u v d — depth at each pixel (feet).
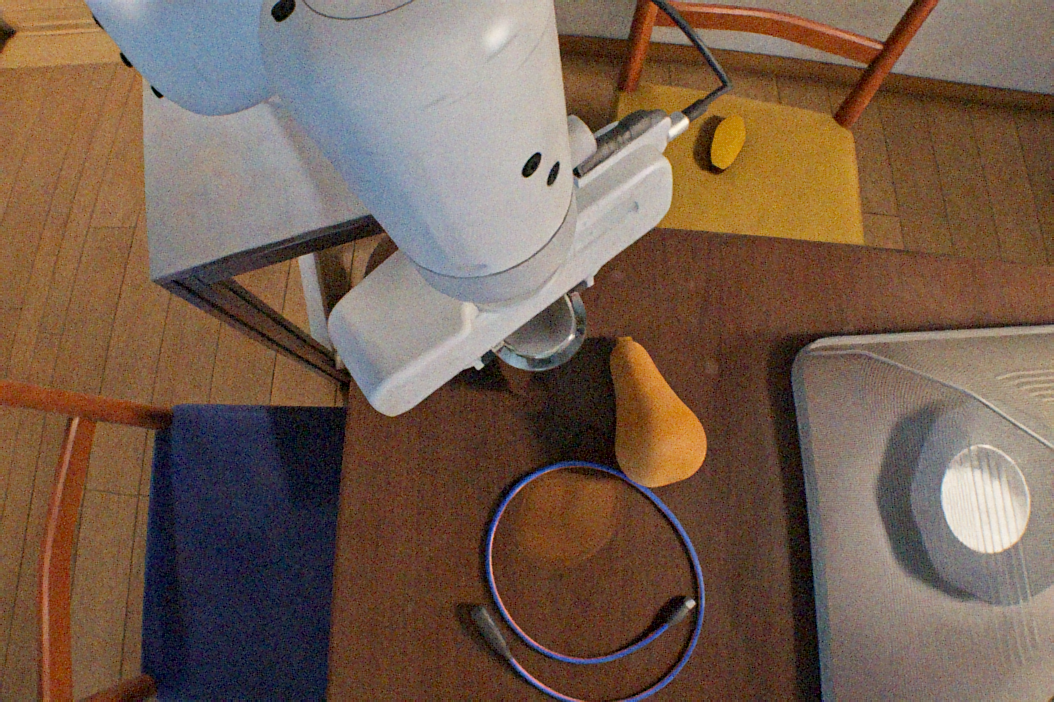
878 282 1.564
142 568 3.693
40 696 1.696
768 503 1.423
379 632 1.358
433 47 0.346
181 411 2.432
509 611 1.370
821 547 1.338
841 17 3.889
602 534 1.410
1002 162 4.422
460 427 1.479
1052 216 4.297
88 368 4.043
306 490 2.310
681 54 4.505
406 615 1.368
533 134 0.466
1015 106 4.522
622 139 0.791
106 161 4.480
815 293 1.557
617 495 1.435
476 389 1.502
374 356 0.821
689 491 1.434
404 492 1.441
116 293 4.186
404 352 0.813
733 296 1.556
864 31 3.988
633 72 2.668
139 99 4.629
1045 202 4.329
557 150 0.534
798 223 2.576
